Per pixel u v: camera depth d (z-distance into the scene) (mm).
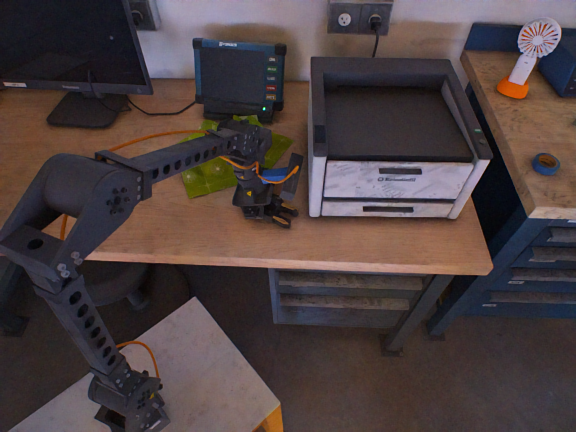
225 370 799
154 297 1535
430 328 1489
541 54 923
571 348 1483
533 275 1056
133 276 1167
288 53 1220
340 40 1177
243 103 1122
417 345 1496
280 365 1449
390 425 1321
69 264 377
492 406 1357
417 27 1131
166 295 1541
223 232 906
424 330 1528
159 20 1132
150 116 1173
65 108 1177
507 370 1434
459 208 886
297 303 1093
